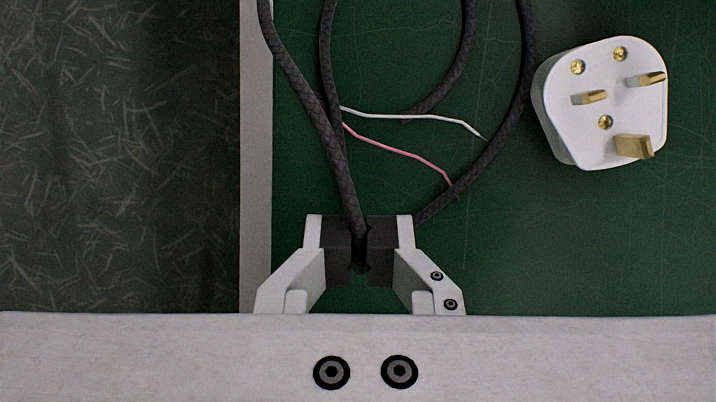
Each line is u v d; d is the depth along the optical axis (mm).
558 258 247
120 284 1032
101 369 125
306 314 137
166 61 977
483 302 250
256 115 240
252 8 235
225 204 1009
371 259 169
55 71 983
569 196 243
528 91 234
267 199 245
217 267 1025
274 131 242
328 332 131
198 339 130
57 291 1036
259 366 125
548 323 134
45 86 987
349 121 241
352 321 134
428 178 243
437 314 145
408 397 119
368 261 169
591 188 243
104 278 1031
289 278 155
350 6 235
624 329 131
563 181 243
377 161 243
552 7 233
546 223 245
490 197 244
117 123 993
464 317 135
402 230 171
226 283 1028
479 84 238
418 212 246
